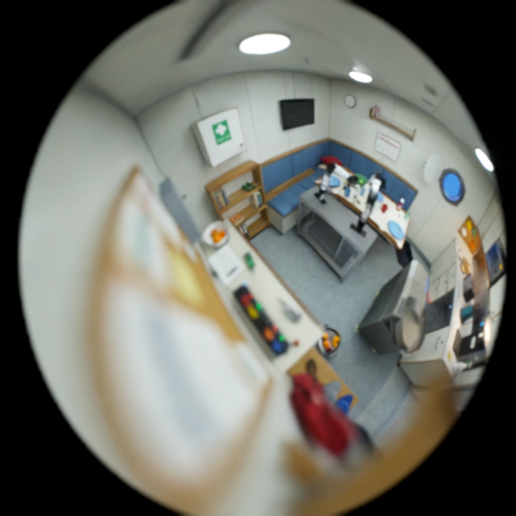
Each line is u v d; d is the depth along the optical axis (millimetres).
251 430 127
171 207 640
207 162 1273
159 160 988
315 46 235
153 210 380
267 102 1207
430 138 533
